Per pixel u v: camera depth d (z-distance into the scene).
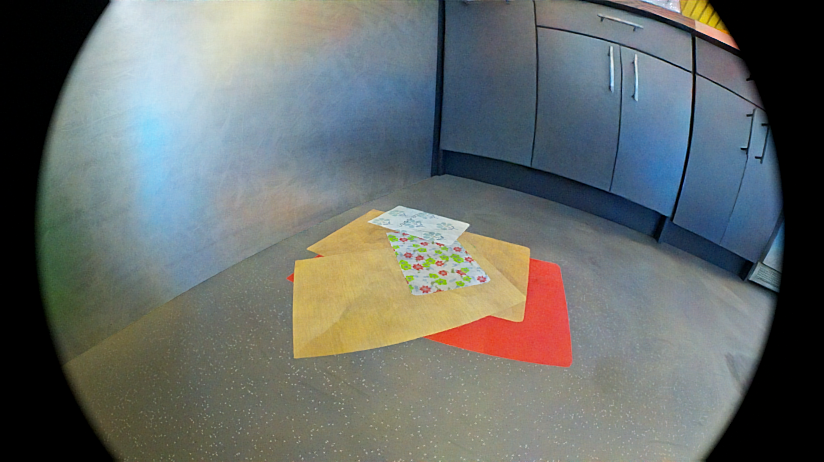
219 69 0.218
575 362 0.208
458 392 0.199
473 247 0.459
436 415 0.174
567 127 0.606
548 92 0.594
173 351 0.161
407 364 0.233
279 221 0.437
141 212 0.175
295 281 0.341
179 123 0.198
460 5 0.591
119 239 0.141
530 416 0.158
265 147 0.361
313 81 0.391
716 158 0.238
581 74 0.494
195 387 0.136
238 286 0.311
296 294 0.316
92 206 0.092
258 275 0.345
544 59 0.546
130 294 0.159
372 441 0.145
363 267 0.388
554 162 0.680
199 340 0.196
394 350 0.250
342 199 0.578
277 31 0.268
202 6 0.126
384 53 0.517
